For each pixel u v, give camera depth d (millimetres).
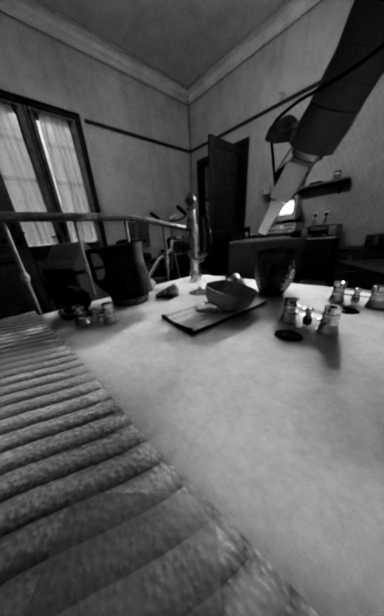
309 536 110
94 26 2488
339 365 243
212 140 2891
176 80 3445
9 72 2269
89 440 152
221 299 391
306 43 2477
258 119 3108
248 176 3495
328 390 207
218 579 86
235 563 89
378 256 2222
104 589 85
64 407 186
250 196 3582
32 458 142
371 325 330
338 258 2491
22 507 115
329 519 116
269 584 83
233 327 372
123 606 81
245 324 380
